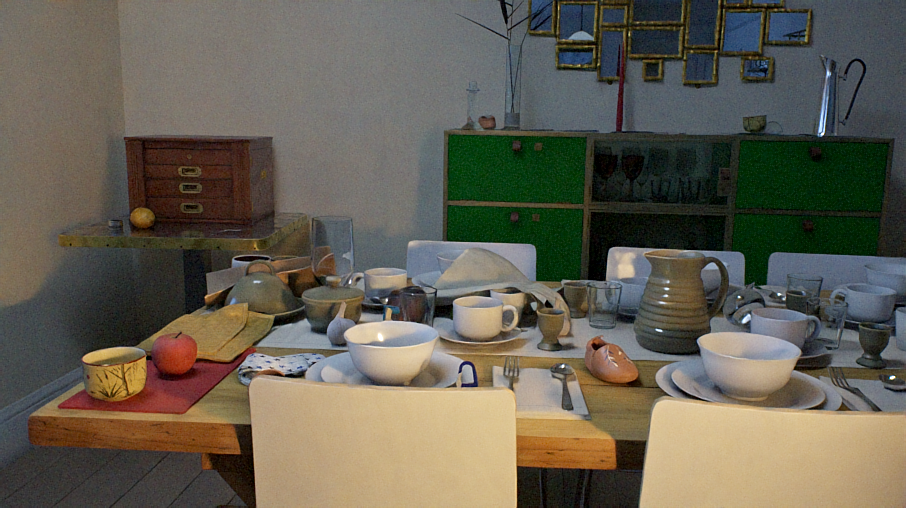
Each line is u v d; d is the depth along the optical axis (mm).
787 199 2652
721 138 2638
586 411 1068
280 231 2741
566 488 2457
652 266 1372
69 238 2543
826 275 1939
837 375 1257
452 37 3042
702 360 1129
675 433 928
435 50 3058
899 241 3009
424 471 981
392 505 1003
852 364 1312
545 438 1004
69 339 2900
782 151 2626
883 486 918
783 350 1135
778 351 1143
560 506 2344
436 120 3106
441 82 3077
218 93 3176
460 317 1366
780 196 2653
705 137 2642
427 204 3170
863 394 1129
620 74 2917
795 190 2644
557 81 3032
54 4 2742
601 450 1000
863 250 2657
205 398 1110
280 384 965
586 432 1013
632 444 996
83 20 2919
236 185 2839
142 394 1112
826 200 2640
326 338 1413
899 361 1333
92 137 3005
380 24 3061
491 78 3055
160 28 3152
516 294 1481
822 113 2701
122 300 3266
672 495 957
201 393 1120
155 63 3180
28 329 2662
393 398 947
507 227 2766
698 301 1346
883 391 1174
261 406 983
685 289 1339
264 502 1032
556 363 1241
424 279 1806
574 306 1584
